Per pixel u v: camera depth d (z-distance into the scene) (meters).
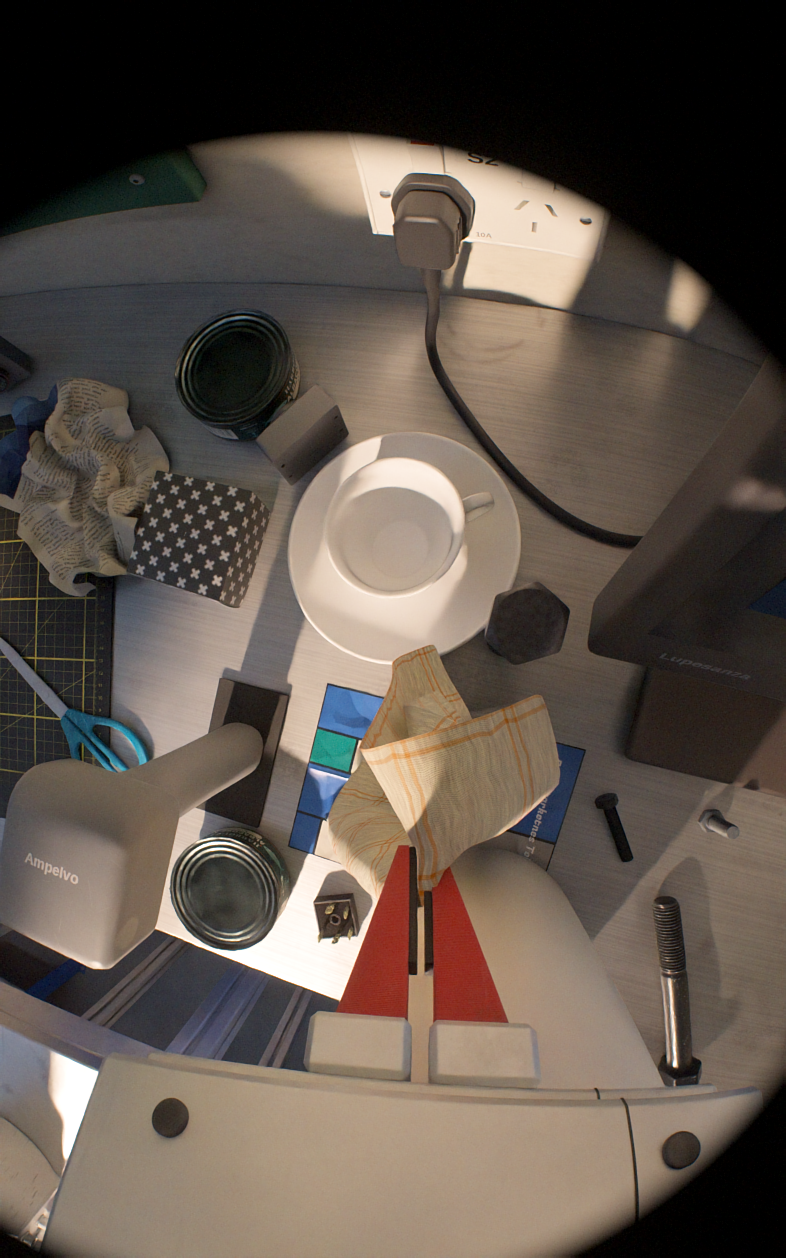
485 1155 0.068
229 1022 0.521
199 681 0.389
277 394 0.327
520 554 0.327
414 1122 0.074
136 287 0.377
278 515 0.364
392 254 0.299
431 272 0.229
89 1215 0.067
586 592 0.319
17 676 0.429
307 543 0.345
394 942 0.114
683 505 0.152
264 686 0.377
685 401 0.292
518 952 0.206
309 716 0.370
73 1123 0.438
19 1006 0.481
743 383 0.280
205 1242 0.064
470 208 0.194
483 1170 0.067
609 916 0.330
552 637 0.239
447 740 0.123
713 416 0.288
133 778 0.233
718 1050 0.316
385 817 0.272
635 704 0.317
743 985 0.310
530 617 0.241
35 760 0.431
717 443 0.132
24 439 0.363
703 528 0.139
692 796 0.312
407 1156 0.070
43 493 0.392
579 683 0.324
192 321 0.368
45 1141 0.451
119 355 0.385
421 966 0.217
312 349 0.348
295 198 0.264
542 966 0.196
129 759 0.410
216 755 0.312
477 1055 0.091
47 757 0.427
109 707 0.409
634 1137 0.066
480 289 0.311
